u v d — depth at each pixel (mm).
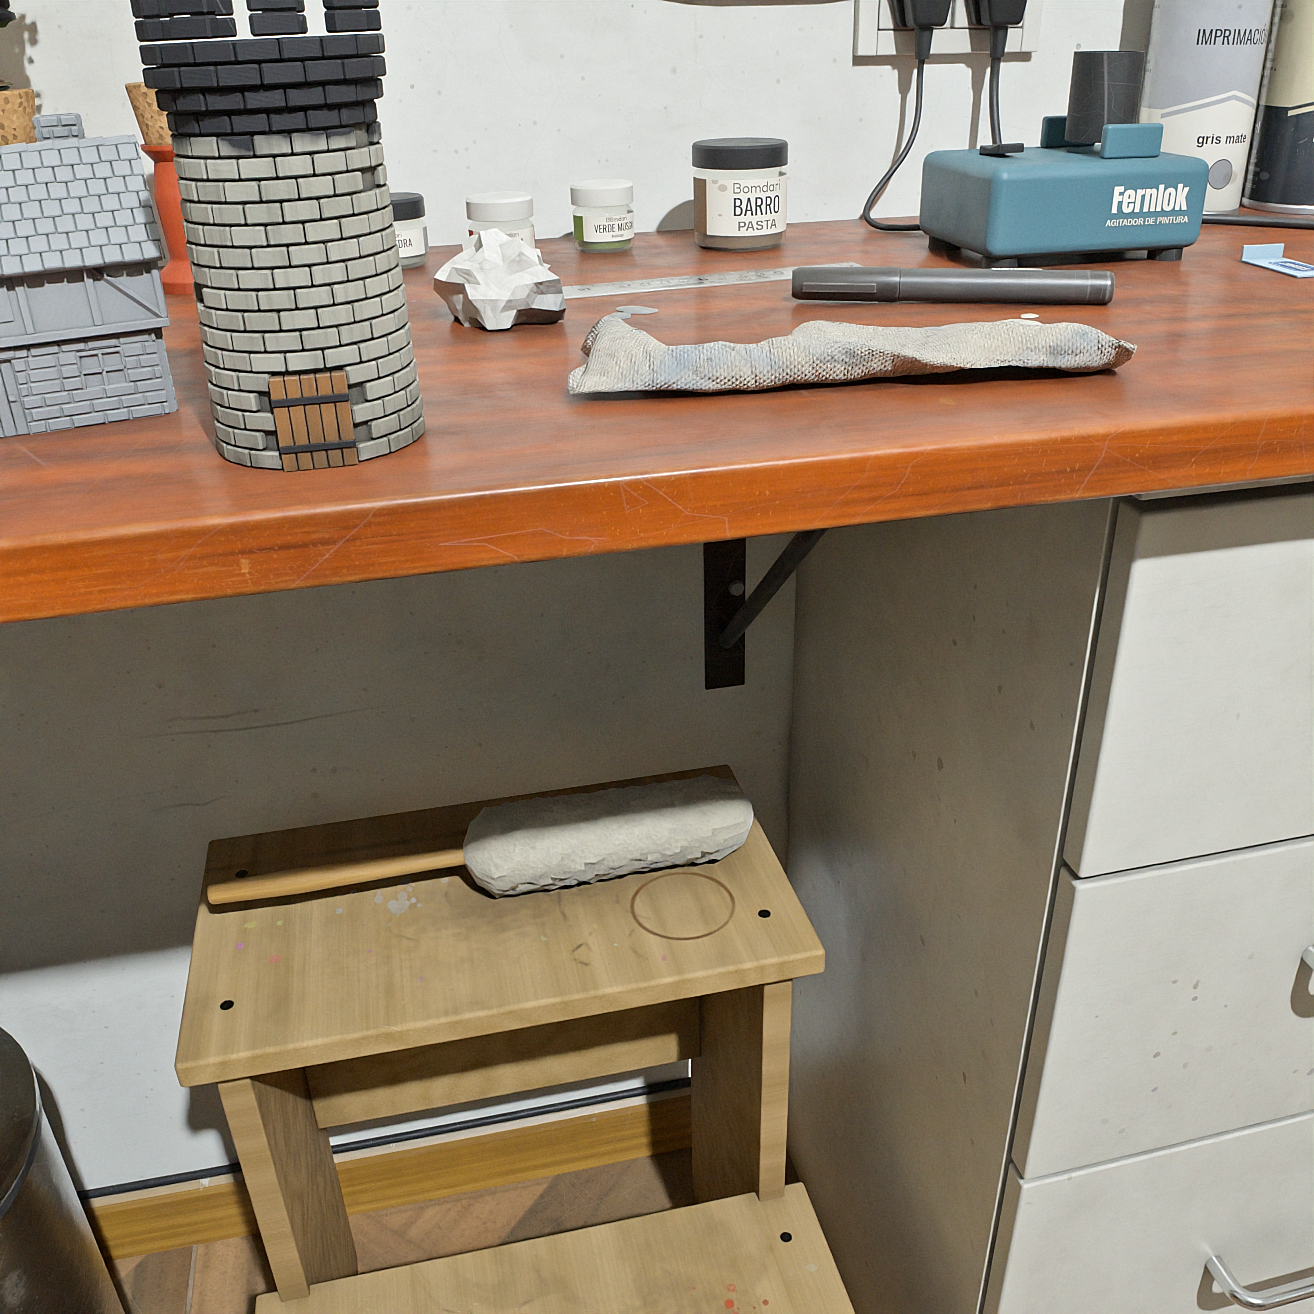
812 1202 1034
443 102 680
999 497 379
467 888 752
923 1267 777
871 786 762
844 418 389
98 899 863
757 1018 736
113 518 328
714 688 893
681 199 734
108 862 851
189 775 835
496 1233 1030
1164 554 455
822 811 868
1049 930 561
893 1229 828
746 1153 819
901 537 664
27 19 616
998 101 723
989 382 423
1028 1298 669
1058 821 532
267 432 356
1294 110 727
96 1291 774
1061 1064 580
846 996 867
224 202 327
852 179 751
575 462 358
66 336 389
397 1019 654
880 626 712
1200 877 542
